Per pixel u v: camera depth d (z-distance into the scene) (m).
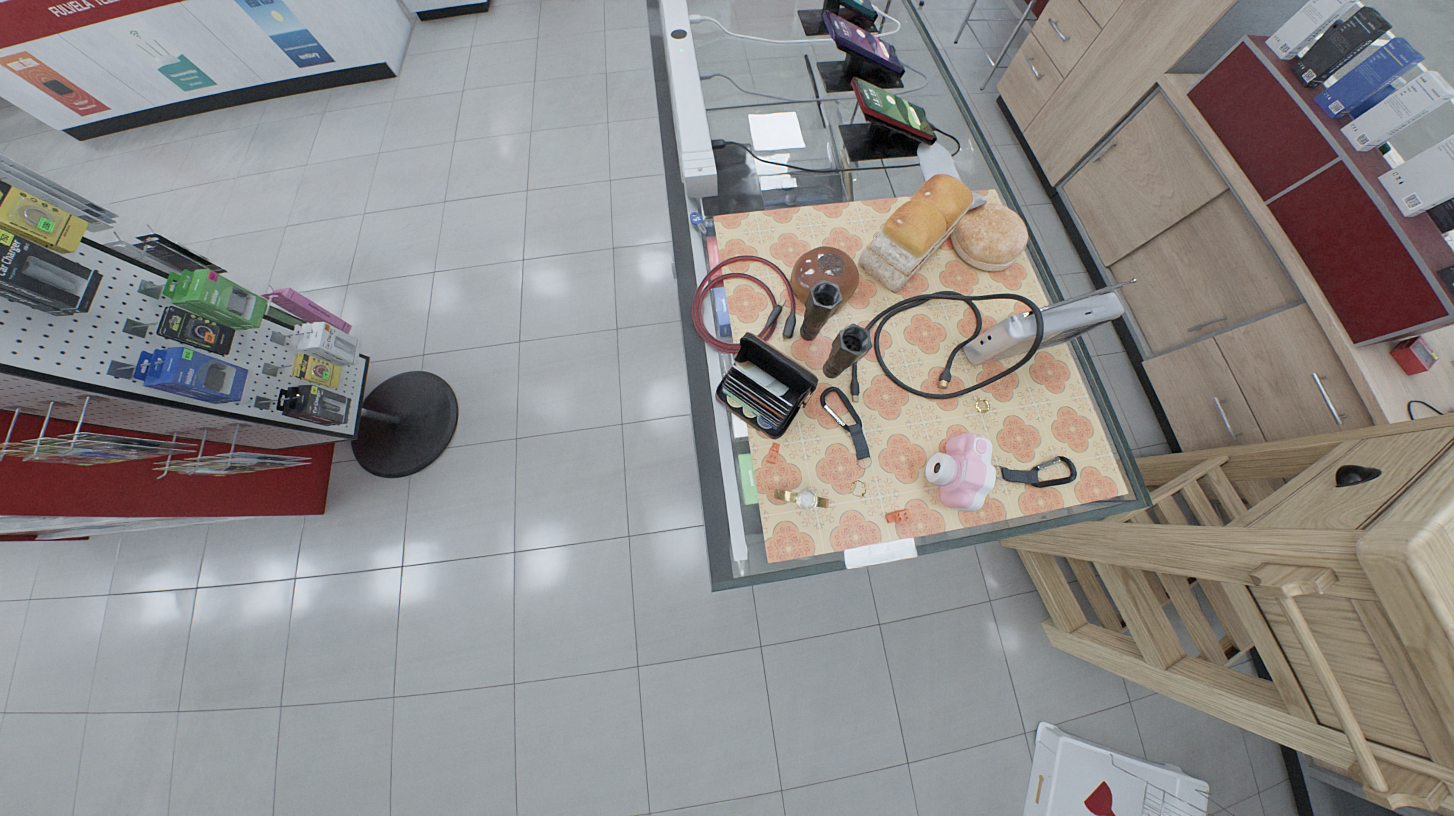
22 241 0.439
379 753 1.068
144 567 1.210
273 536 1.259
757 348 0.412
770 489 0.415
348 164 1.806
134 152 1.861
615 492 1.327
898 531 0.402
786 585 1.238
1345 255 0.845
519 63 2.042
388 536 1.269
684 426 1.404
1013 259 0.491
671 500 1.320
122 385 0.593
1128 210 1.396
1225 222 1.116
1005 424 0.440
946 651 1.177
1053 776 0.989
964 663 1.166
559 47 2.086
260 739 1.064
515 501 1.315
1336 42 0.810
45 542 1.220
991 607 1.219
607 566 1.252
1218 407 1.150
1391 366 0.833
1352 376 0.846
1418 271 0.721
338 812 1.013
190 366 0.629
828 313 0.382
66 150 1.881
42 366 0.498
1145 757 1.073
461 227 1.681
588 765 1.074
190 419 0.736
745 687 1.145
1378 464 0.604
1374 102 0.839
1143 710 1.114
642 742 1.095
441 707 1.113
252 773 1.033
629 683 1.145
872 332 0.476
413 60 2.060
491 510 1.302
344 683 1.124
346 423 0.946
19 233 0.454
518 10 2.205
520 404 1.423
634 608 1.212
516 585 1.229
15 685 1.062
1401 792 0.408
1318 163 0.866
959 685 1.146
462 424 1.397
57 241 0.484
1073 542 0.974
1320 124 0.847
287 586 1.210
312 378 0.875
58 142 1.904
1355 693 0.485
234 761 1.040
